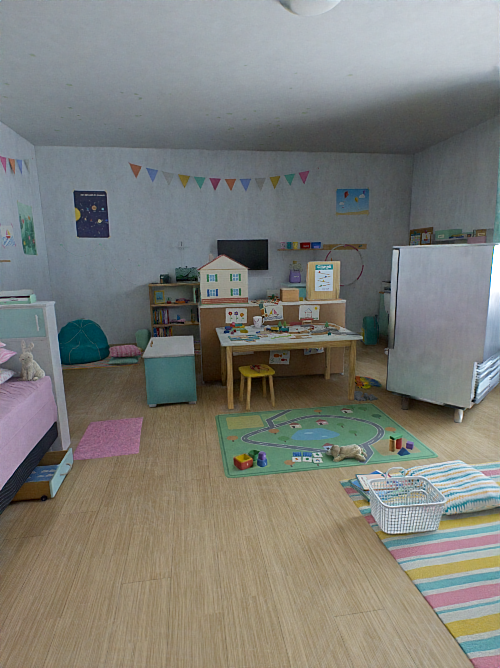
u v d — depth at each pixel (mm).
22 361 2305
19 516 1987
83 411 3348
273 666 1238
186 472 2367
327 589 1520
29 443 2088
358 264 5975
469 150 4650
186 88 3405
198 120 4204
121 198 5292
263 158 5466
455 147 4887
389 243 5984
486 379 3015
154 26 2487
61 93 3462
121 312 5586
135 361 4766
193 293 5654
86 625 1388
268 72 3136
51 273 5344
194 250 5569
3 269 4024
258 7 2316
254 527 1875
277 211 5637
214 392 3761
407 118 4257
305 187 5630
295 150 5466
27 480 2252
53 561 1686
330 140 5021
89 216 5274
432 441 2702
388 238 5966
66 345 4996
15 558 1707
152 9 2317
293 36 2629
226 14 2378
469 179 4673
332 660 1253
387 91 3543
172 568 1636
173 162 5302
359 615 1408
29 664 1257
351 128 4560
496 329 2953
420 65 3065
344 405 3368
